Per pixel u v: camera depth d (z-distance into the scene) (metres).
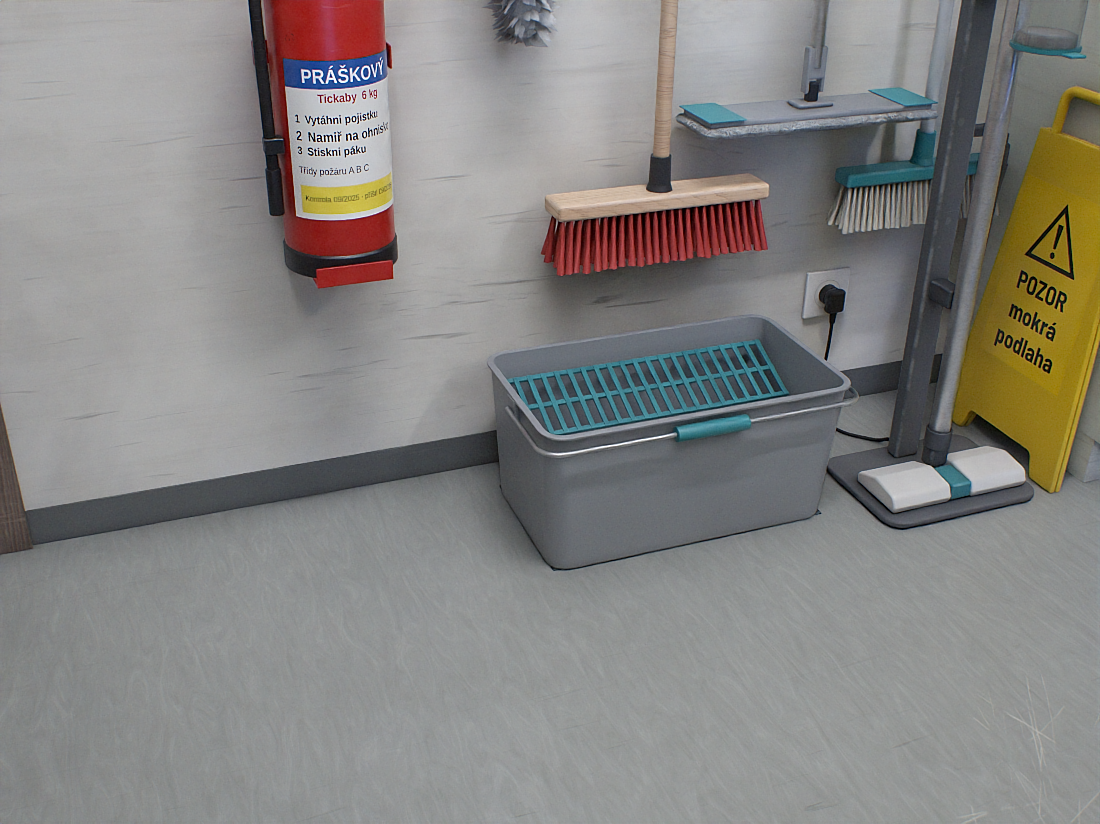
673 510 1.745
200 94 1.569
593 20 1.711
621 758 1.411
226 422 1.794
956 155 1.752
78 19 1.477
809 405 1.736
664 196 1.767
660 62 1.696
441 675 1.534
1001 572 1.741
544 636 1.605
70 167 1.553
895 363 2.208
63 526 1.774
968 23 1.660
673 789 1.369
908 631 1.621
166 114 1.565
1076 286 1.844
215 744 1.422
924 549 1.790
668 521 1.752
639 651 1.580
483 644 1.589
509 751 1.419
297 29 1.433
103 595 1.669
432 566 1.739
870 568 1.746
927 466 1.901
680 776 1.387
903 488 1.852
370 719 1.463
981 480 1.886
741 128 1.738
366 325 1.803
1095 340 1.833
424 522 1.838
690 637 1.606
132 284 1.650
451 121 1.706
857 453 2.006
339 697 1.496
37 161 1.535
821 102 1.809
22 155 1.525
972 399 2.079
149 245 1.635
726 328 1.952
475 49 1.671
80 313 1.643
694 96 1.822
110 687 1.505
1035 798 1.360
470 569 1.734
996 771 1.397
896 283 2.126
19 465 1.710
